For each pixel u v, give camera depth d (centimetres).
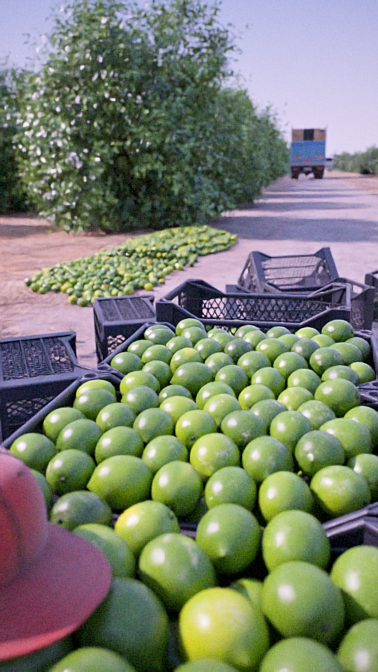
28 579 46.5
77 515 60.6
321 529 57.0
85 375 103.7
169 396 94.9
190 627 46.2
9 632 42.1
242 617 45.8
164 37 826.7
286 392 92.2
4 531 44.8
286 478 66.0
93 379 101.8
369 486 69.9
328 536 60.7
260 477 71.0
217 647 44.3
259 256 347.5
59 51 800.9
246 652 44.2
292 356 106.5
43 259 630.5
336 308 148.7
